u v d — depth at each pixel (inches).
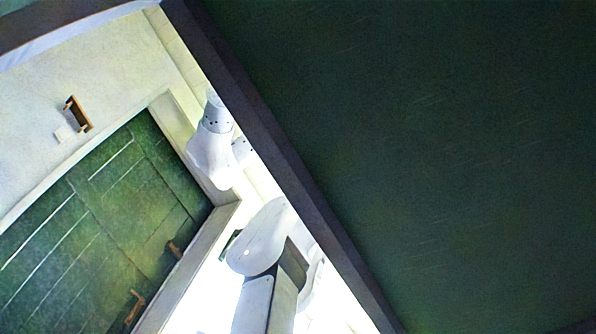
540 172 20.99
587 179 19.69
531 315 28.62
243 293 31.48
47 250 57.76
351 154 25.23
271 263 32.72
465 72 19.47
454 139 22.10
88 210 68.78
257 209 104.68
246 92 23.33
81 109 59.78
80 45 65.23
